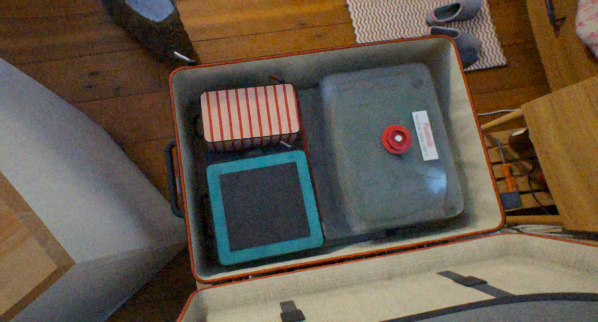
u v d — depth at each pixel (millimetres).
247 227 615
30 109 656
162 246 774
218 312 543
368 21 1428
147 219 785
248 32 1399
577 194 911
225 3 1417
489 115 1390
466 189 692
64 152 635
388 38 1422
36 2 1373
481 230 600
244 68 657
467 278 508
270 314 506
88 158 756
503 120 1088
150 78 1340
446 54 688
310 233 620
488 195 631
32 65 1325
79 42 1352
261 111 648
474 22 1457
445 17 1439
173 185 648
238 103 648
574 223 933
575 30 1307
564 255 511
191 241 570
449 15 1443
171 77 619
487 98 1404
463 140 679
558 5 1350
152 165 1279
